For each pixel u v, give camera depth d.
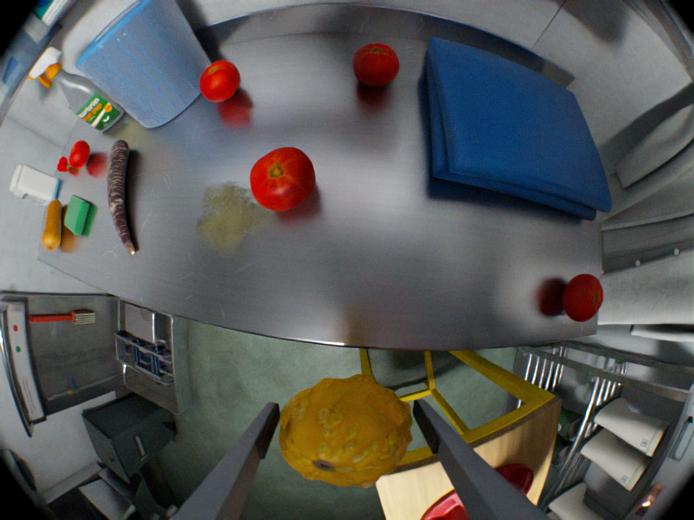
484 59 0.207
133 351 0.847
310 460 0.068
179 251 0.232
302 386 1.023
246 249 0.233
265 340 1.048
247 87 0.261
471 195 0.243
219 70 0.204
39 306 0.321
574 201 0.204
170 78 0.193
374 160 0.246
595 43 0.121
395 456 0.077
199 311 0.225
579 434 0.427
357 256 0.234
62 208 0.240
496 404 1.009
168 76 0.187
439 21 0.227
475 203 0.242
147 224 0.236
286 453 0.075
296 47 0.272
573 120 0.201
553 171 0.190
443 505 0.180
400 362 1.043
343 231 0.236
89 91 0.150
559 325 0.226
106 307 0.783
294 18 0.242
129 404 0.758
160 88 0.192
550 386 0.973
